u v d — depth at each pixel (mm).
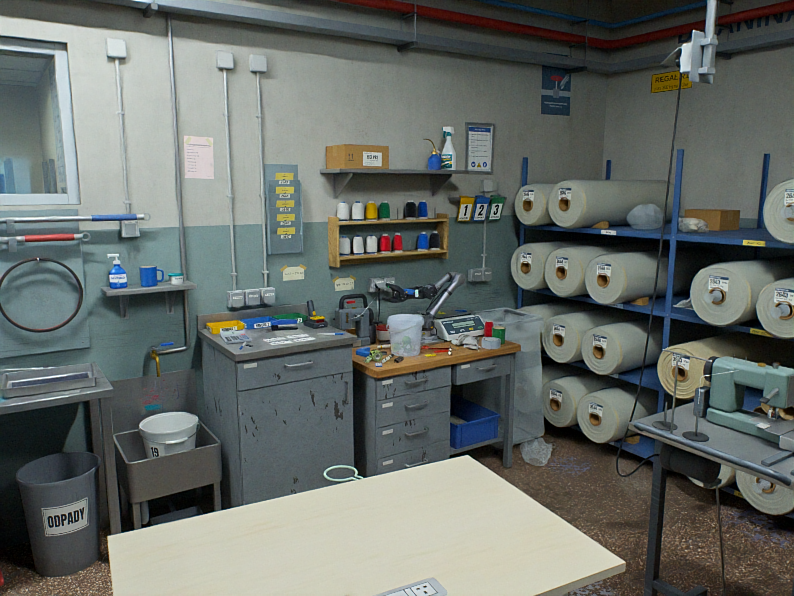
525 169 4403
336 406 3260
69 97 2948
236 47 3286
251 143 3404
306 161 3592
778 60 3808
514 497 1996
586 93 4736
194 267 3335
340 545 1731
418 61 3898
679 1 4294
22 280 2900
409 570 1618
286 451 3140
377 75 3758
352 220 3763
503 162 4392
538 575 1597
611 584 2754
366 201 3843
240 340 3092
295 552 1698
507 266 4556
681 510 3380
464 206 4163
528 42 4356
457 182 4199
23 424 3004
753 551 3001
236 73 3306
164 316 3288
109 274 3031
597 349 3908
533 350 4350
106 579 2792
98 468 2875
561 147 4676
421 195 4057
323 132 3623
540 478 3750
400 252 3920
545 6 4391
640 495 3544
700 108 4243
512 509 1922
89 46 2923
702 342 3482
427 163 4046
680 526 3222
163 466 2975
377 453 3325
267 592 1531
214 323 3396
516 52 4104
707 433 2044
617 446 3976
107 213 3068
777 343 3710
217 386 3220
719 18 3944
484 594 1523
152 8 2885
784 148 3828
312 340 3149
